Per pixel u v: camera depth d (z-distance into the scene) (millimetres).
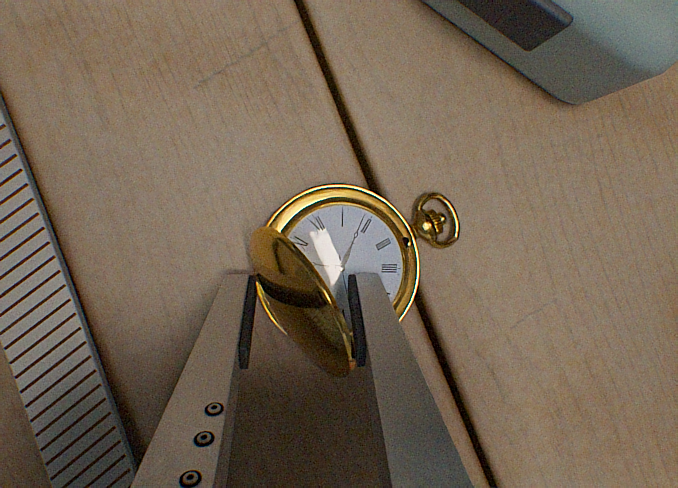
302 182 183
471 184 191
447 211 190
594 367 199
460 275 191
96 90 173
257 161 181
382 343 138
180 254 178
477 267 192
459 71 189
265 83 180
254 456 184
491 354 194
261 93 180
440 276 190
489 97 190
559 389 197
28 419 164
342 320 137
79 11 172
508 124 192
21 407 174
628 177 198
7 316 163
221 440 110
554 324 196
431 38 187
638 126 198
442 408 192
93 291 175
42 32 171
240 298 154
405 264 179
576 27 149
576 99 181
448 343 192
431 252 190
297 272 139
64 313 165
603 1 143
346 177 185
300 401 185
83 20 172
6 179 163
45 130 172
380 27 185
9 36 170
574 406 198
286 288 145
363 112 185
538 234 194
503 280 193
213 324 143
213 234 180
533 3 146
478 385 193
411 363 131
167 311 178
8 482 174
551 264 195
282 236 142
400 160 187
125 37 174
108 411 166
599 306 198
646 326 201
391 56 185
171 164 177
